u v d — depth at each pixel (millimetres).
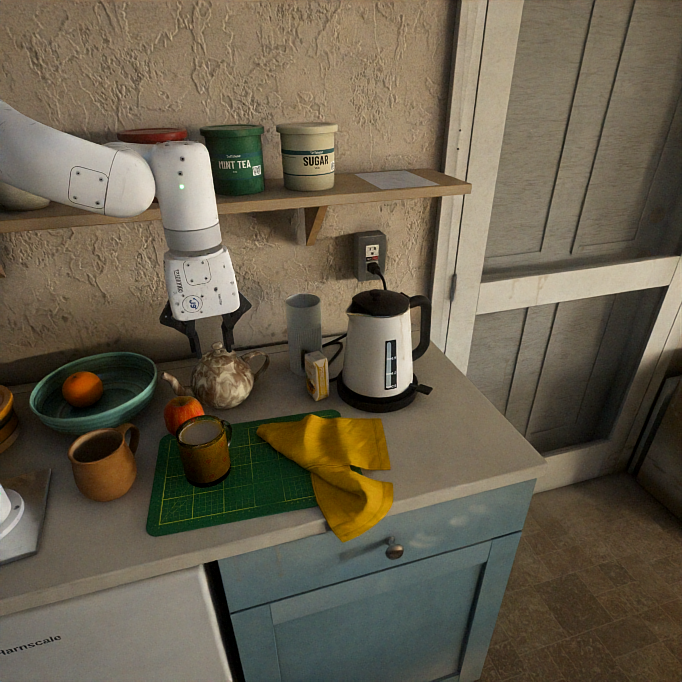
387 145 1060
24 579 650
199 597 758
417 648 1078
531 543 1702
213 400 931
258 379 1074
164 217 610
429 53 990
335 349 1187
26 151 471
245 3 859
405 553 863
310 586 829
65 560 675
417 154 1089
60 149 477
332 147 878
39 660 723
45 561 674
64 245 971
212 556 697
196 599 758
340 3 901
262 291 1146
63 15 796
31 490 779
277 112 963
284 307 1185
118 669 789
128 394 1011
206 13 850
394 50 968
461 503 837
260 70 918
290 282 1156
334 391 1029
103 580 658
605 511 1821
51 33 803
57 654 728
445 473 812
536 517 1801
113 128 896
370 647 1014
